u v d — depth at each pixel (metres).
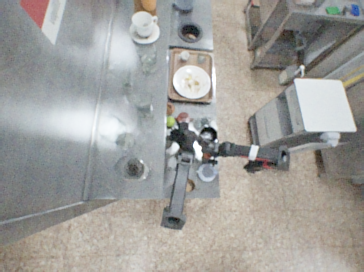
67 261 1.572
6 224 0.266
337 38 1.941
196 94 1.148
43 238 1.599
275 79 2.370
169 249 1.686
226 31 2.505
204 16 1.392
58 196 0.400
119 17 0.733
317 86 1.319
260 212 1.873
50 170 0.370
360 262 1.847
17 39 0.282
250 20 2.458
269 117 1.669
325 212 1.950
